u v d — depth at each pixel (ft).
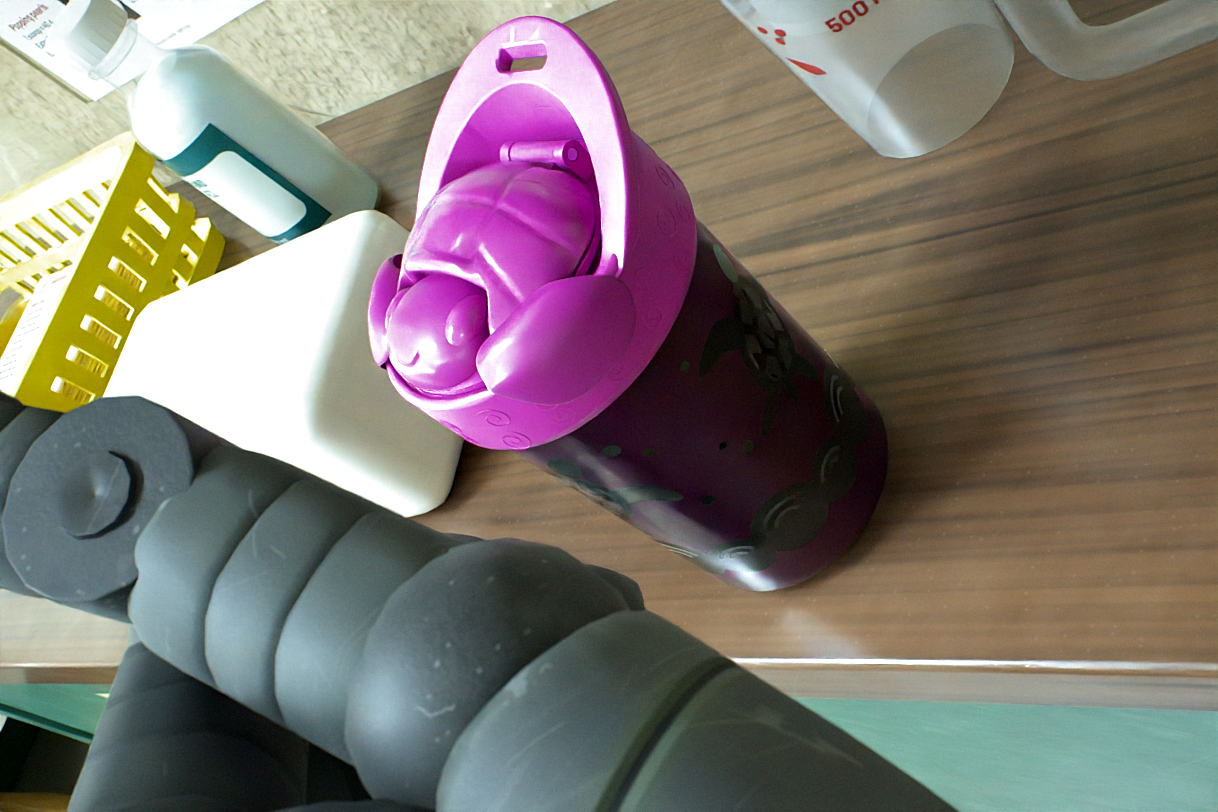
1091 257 1.217
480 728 0.279
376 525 0.323
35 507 0.346
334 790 0.465
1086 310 1.192
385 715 0.294
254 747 0.346
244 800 0.324
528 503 1.556
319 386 1.510
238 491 0.332
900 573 1.181
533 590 0.301
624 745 0.265
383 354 1.050
